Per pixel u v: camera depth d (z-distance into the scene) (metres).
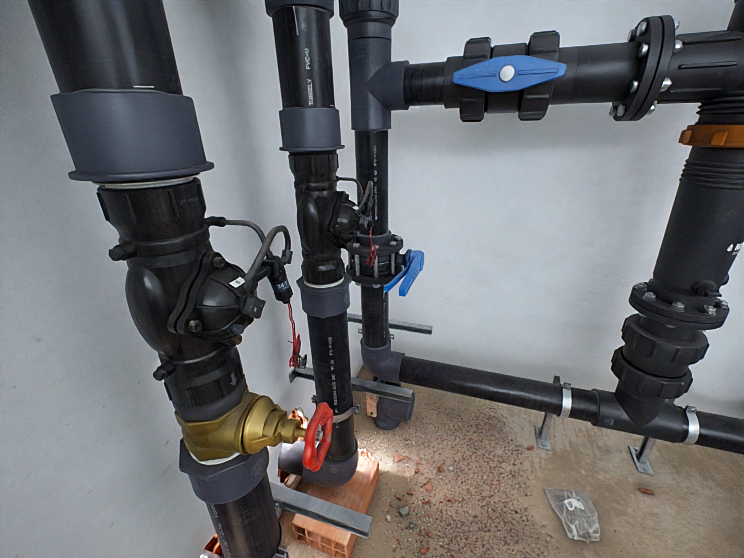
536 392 1.237
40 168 0.458
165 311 0.405
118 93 0.312
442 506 1.236
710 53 0.735
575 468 1.359
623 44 0.796
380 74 0.965
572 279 1.435
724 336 1.336
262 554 0.647
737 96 0.747
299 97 0.659
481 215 1.451
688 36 0.775
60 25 0.292
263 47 0.854
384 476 1.347
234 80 0.774
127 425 0.620
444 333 1.744
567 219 1.350
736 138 0.753
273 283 0.513
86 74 0.307
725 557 1.074
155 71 0.334
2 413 0.450
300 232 0.773
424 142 1.408
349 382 0.997
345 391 0.988
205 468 0.521
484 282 1.565
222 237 0.793
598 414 1.170
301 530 1.125
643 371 1.082
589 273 1.404
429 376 1.350
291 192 1.050
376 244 1.183
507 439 1.488
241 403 0.525
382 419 1.527
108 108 0.313
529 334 1.596
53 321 0.493
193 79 0.670
